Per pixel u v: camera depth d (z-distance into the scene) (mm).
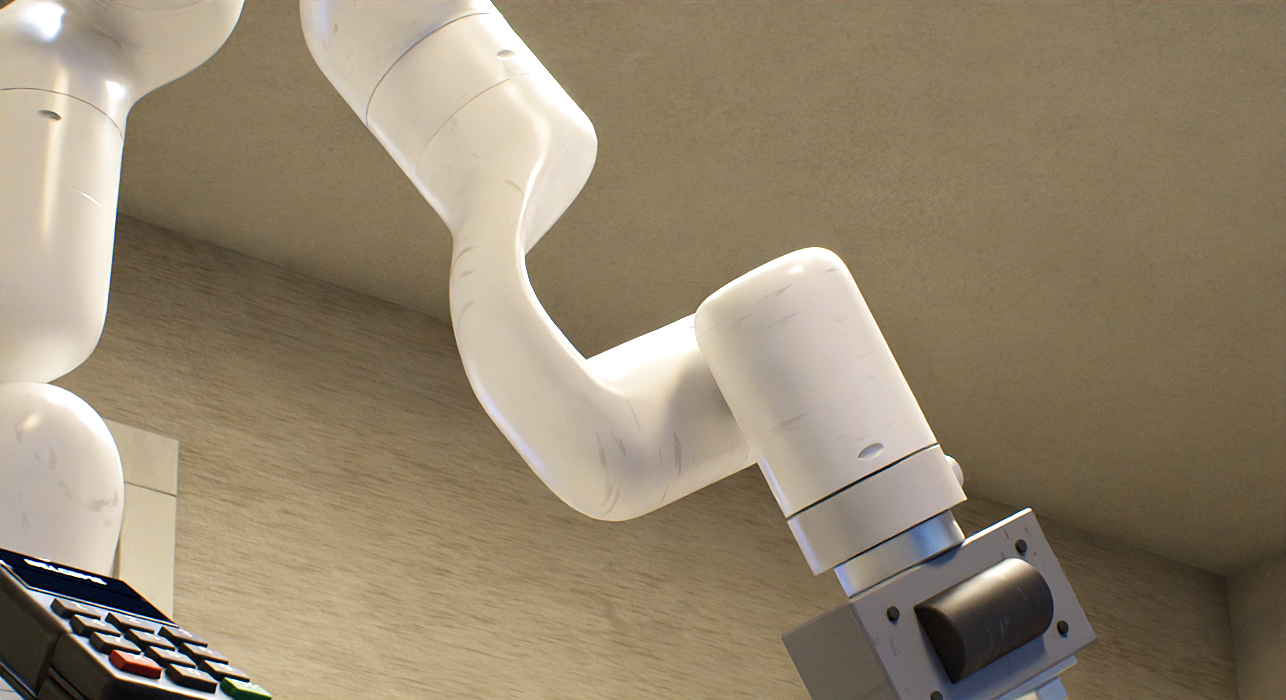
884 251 3948
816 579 4306
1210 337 4167
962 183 3811
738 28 3512
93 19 1663
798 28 3515
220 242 3886
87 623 1249
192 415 3775
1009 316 4103
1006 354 4193
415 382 4004
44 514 1476
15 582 1292
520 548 4009
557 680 3968
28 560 1333
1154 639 4686
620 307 4055
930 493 1484
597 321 4085
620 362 1534
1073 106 3668
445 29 1622
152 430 3732
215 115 3636
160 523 3671
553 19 3487
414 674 3836
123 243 3804
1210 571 4822
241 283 3892
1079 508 4612
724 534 4233
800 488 1489
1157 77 3619
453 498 3973
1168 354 4205
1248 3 3492
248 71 3559
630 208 3842
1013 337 4153
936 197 3838
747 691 4155
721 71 3586
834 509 1481
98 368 3716
